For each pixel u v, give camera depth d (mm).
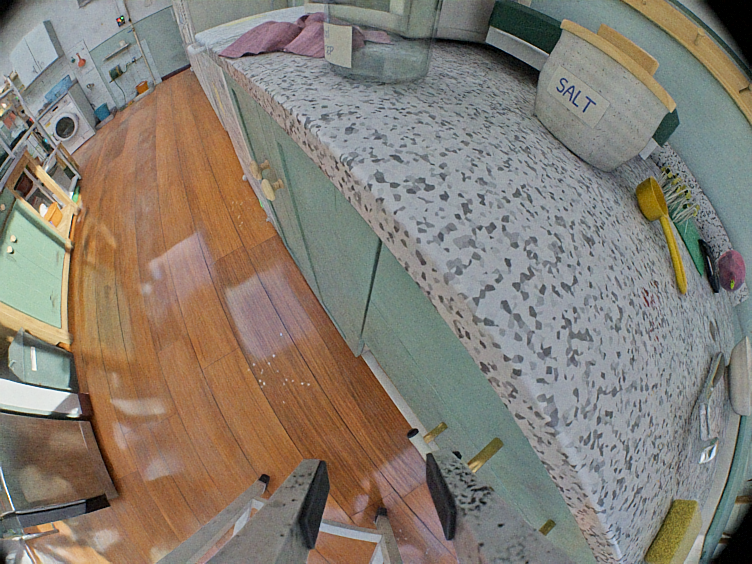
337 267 367
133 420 730
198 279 1010
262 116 264
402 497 707
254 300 984
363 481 732
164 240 1089
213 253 1064
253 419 802
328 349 922
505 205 112
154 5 1110
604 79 78
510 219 109
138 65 1753
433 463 67
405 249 116
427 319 172
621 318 90
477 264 98
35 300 581
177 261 1042
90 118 1626
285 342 924
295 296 998
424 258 105
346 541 623
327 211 264
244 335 926
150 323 914
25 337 450
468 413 190
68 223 1031
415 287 163
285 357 902
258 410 818
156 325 913
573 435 69
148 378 817
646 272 104
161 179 1281
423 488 721
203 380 843
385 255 178
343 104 144
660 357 80
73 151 1665
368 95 151
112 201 1223
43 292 660
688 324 89
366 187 116
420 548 607
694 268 117
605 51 61
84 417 641
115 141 1596
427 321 174
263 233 1111
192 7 529
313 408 834
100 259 1034
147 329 902
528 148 139
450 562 566
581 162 144
